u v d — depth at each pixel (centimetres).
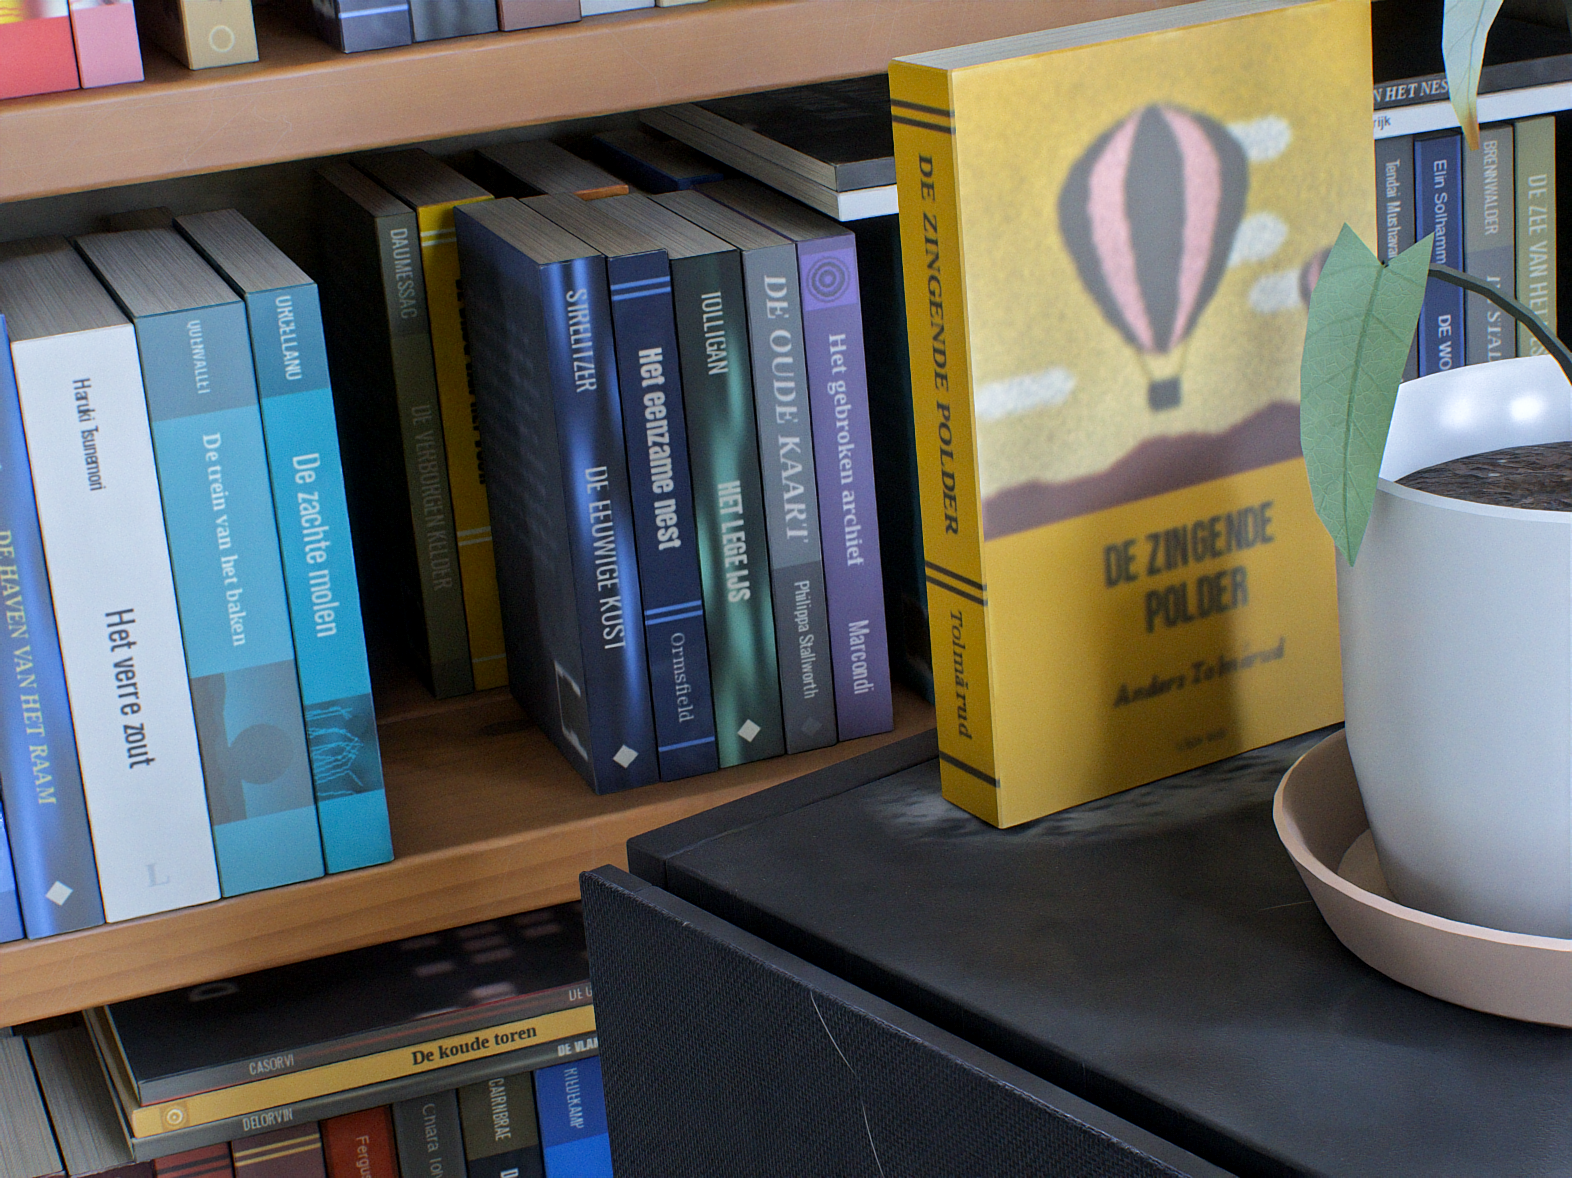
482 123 96.7
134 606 97.2
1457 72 71.1
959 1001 63.9
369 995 106.4
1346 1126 57.8
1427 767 61.2
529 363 104.0
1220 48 69.3
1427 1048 60.3
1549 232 112.7
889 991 65.8
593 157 126.8
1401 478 66.2
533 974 106.9
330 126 95.1
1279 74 70.3
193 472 96.7
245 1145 104.9
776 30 99.0
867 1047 64.2
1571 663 58.4
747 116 111.3
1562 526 57.6
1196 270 70.4
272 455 97.4
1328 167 71.6
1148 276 69.8
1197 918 66.5
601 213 107.6
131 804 98.8
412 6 96.2
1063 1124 59.5
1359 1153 56.8
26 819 97.8
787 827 72.9
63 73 93.2
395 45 96.1
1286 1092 59.1
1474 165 111.0
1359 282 59.9
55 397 94.6
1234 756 74.7
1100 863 69.6
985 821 72.3
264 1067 103.1
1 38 92.4
